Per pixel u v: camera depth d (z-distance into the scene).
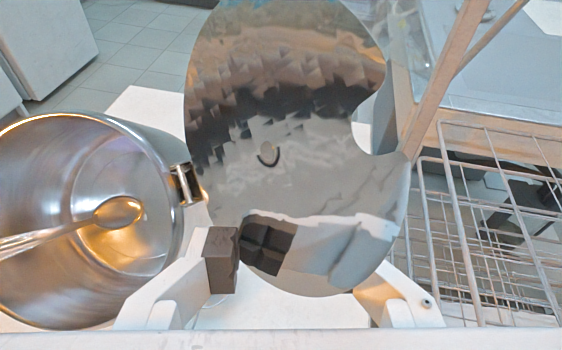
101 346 0.068
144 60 2.318
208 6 2.998
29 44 1.734
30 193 0.182
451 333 0.073
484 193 1.495
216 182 0.125
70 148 0.194
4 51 1.646
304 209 0.096
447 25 0.935
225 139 0.116
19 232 0.175
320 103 0.083
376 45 0.068
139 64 2.277
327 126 0.083
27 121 0.141
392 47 0.999
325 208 0.090
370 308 0.106
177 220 0.142
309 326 0.368
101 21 2.661
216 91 0.112
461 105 0.661
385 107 1.472
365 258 0.083
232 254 0.107
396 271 0.098
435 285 0.425
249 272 0.406
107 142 0.211
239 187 0.116
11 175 0.167
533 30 0.958
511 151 0.705
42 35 1.800
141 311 0.084
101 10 2.795
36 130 0.159
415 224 1.345
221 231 0.113
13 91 1.698
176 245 0.142
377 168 0.075
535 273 1.237
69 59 2.009
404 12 0.974
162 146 0.154
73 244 0.208
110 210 0.197
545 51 0.867
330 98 0.080
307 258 0.099
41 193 0.190
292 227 0.101
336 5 0.072
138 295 0.088
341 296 0.394
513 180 1.170
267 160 0.103
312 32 0.079
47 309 0.159
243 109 0.105
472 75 0.749
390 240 0.076
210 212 0.132
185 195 0.139
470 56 0.587
